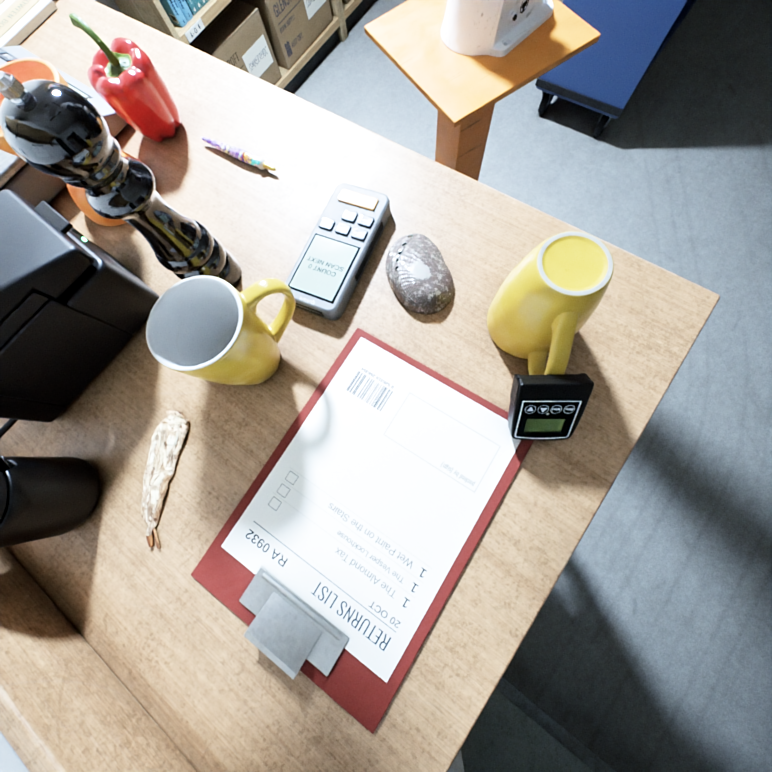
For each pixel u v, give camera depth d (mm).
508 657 278
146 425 363
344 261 359
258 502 326
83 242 331
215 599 313
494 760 974
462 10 568
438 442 321
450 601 292
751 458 1086
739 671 962
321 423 338
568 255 244
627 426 311
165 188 439
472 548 297
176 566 324
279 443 339
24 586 323
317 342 364
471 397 329
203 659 302
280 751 280
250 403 356
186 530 331
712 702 952
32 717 248
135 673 306
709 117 1397
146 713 295
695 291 333
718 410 1130
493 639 282
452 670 280
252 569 312
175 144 456
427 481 314
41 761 235
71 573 334
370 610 294
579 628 1027
